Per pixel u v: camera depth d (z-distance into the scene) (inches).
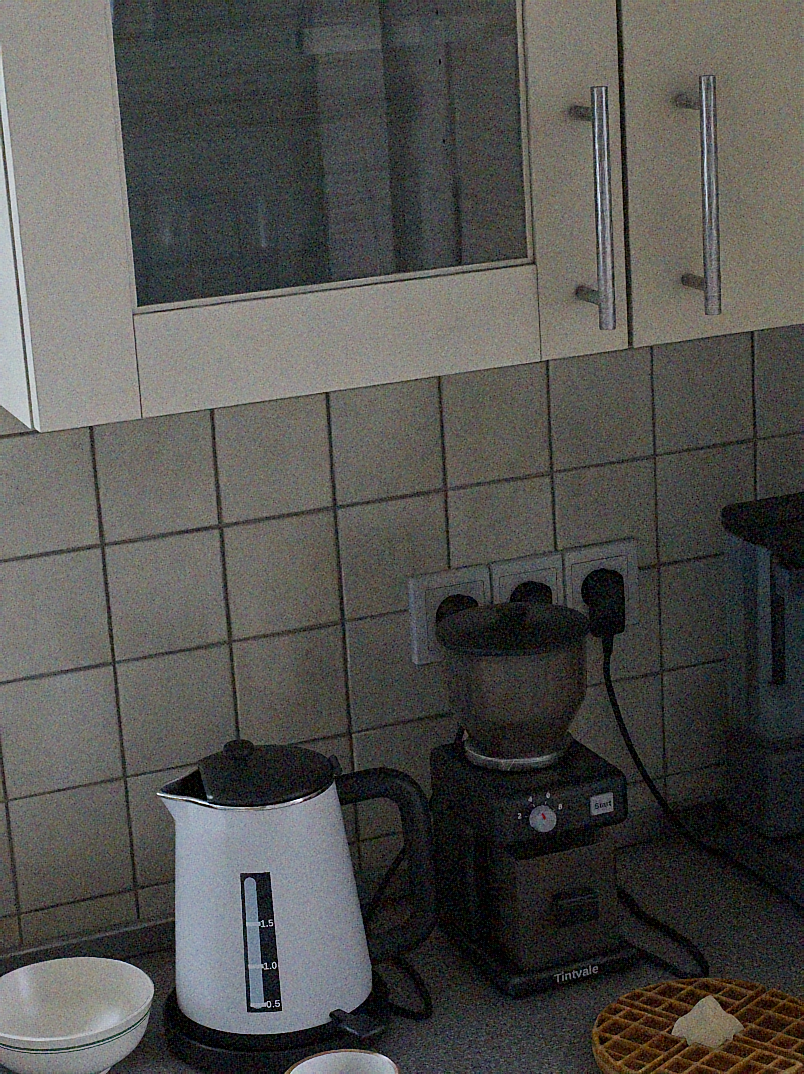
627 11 65.52
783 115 68.08
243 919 71.32
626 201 66.99
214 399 63.58
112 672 78.75
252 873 71.04
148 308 62.48
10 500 76.08
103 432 76.73
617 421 83.71
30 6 59.39
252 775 71.97
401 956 79.43
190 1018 73.21
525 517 83.20
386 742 83.17
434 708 83.58
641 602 85.76
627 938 79.70
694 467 85.31
